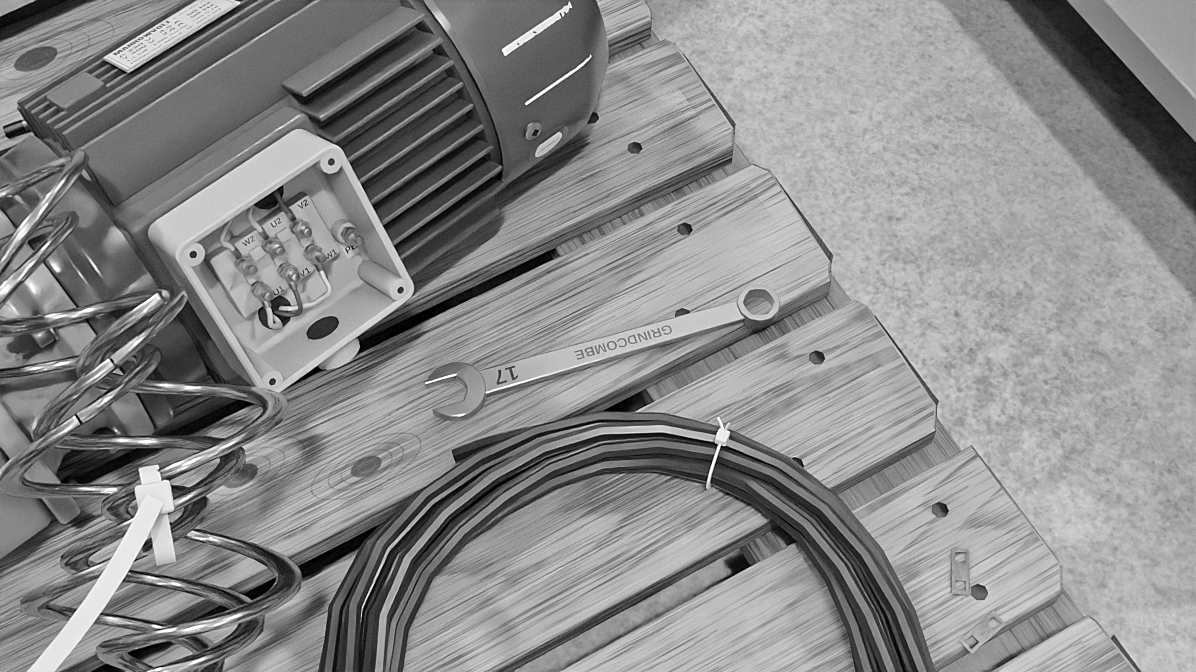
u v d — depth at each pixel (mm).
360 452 927
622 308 972
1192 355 1115
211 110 825
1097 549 1047
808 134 1208
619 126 1038
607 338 953
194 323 815
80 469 938
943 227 1168
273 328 821
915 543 898
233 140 819
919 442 934
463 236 937
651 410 940
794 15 1264
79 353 792
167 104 811
